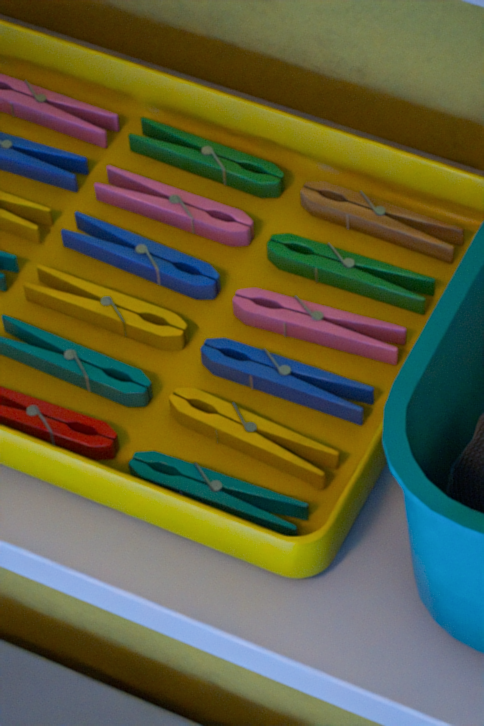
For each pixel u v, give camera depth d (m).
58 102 0.911
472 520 0.672
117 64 0.903
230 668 1.405
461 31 0.839
